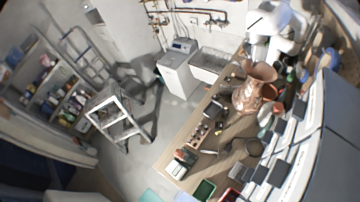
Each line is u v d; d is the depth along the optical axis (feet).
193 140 2.082
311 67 1.373
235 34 3.343
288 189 0.335
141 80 6.327
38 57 3.071
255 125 2.022
